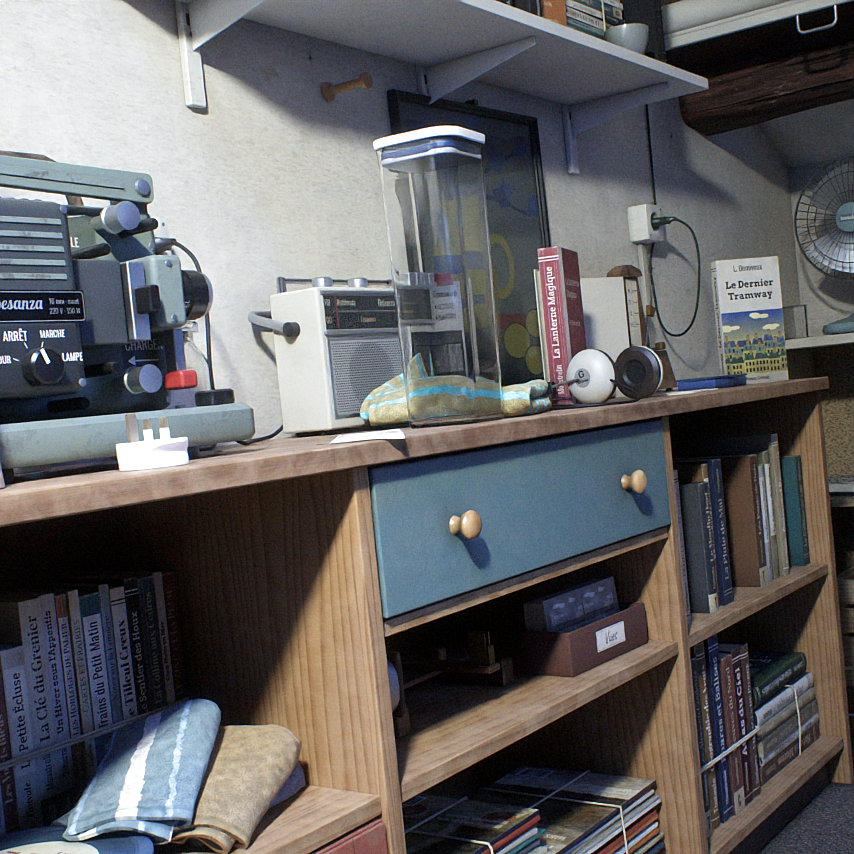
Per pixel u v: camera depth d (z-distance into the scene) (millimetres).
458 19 1630
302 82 1642
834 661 2145
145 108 1418
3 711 1080
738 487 1974
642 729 1682
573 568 1426
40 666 1113
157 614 1224
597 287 2066
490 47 1779
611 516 1491
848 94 2474
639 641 1624
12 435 927
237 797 1035
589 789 1652
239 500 1194
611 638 1567
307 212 1636
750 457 1963
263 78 1581
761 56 2501
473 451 1263
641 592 1664
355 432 1464
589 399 1684
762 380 2104
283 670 1180
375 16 1582
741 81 2532
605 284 2075
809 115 2920
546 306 1745
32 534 1238
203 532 1228
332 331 1446
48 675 1122
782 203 3095
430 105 1860
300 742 1136
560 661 1500
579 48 1831
